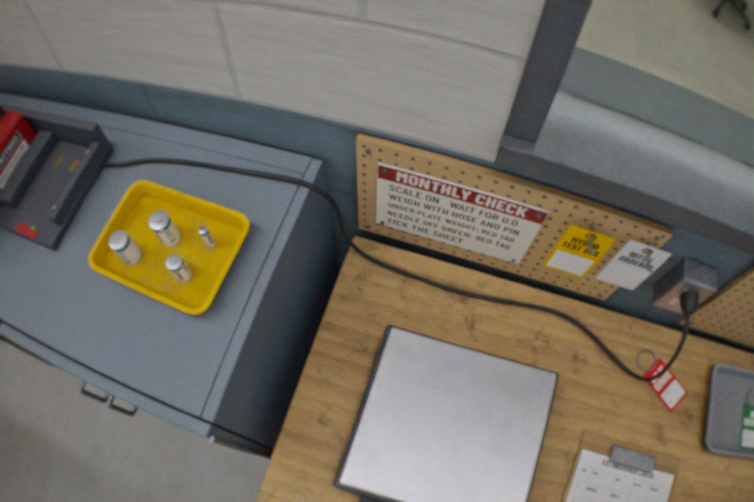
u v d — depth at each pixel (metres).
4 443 1.627
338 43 0.610
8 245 0.770
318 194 0.879
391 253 1.020
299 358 1.112
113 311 0.727
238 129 0.851
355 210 0.986
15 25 0.711
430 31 0.551
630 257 0.763
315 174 0.833
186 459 1.667
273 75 0.700
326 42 0.613
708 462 0.839
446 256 1.040
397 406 0.830
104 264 0.750
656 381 0.912
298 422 0.880
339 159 0.847
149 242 0.773
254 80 0.721
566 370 0.925
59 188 0.797
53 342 0.701
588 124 0.672
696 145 0.668
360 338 0.947
